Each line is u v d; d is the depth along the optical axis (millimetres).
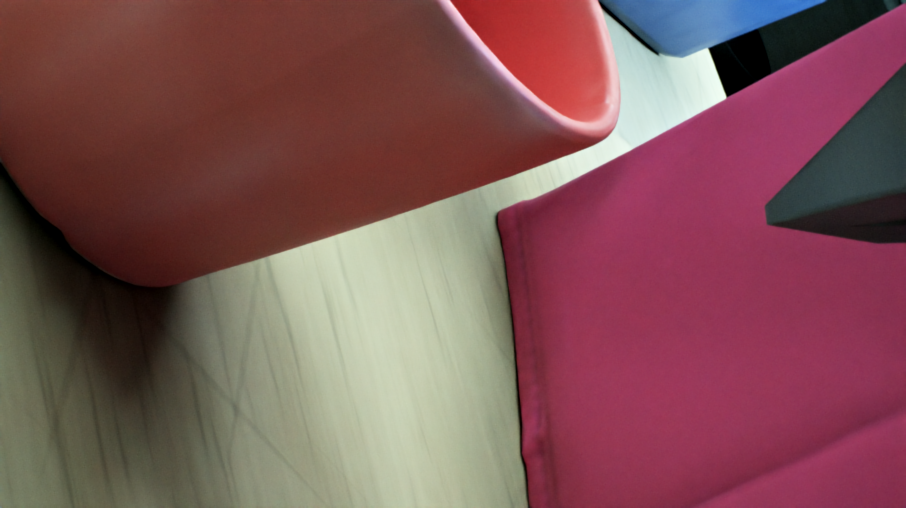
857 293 527
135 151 392
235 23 374
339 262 522
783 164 569
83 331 406
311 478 459
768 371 530
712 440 526
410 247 564
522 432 571
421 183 398
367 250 539
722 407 531
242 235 408
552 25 449
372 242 544
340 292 514
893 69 568
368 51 370
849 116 566
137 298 430
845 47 586
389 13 364
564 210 614
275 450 451
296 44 372
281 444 454
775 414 520
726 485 517
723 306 552
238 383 450
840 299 530
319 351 490
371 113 379
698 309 557
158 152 391
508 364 587
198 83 381
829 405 512
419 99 375
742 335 543
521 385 583
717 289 556
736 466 517
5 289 389
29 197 405
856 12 3297
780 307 540
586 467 545
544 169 690
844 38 588
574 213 611
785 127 578
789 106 583
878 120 140
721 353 543
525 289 606
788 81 589
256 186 394
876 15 3278
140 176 395
